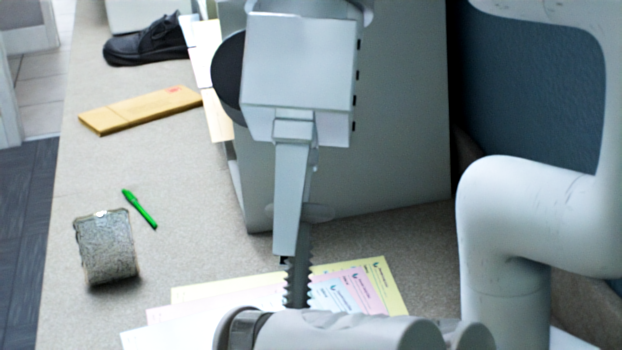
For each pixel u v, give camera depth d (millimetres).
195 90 1916
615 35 681
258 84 520
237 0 1213
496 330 847
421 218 1342
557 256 770
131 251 1251
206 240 1344
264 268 1259
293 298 532
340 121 532
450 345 468
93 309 1208
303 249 537
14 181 3892
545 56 1054
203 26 1432
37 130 4391
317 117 528
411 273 1213
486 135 1294
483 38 1243
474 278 838
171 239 1356
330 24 525
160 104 1823
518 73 1142
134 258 1256
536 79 1090
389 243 1287
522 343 850
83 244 1227
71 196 1518
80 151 1684
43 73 5160
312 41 523
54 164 4012
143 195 1496
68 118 1840
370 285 1192
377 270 1225
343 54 521
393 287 1185
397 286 1188
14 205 3684
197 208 1437
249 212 1335
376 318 454
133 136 1724
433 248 1264
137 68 2081
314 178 1333
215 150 1631
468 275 845
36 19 5495
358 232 1323
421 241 1284
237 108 538
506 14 756
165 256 1313
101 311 1202
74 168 1618
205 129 1722
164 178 1547
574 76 989
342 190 1349
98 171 1597
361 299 1165
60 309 1215
